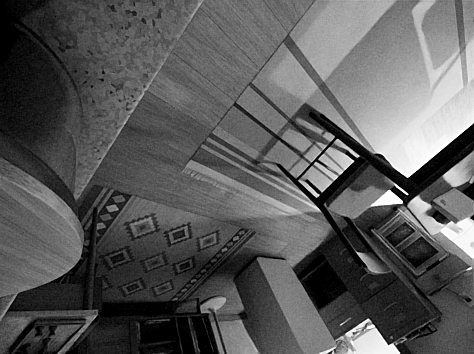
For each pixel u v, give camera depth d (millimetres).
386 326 2184
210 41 997
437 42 1461
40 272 99
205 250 1957
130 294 1959
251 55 1097
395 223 2910
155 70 187
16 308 789
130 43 170
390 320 2179
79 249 90
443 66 1617
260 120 1341
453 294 2383
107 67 174
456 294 2369
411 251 2672
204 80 1090
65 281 1226
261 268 2237
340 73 1340
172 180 1384
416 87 1650
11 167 57
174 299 2290
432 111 1902
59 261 94
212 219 1737
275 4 1000
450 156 919
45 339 859
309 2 1045
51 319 827
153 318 1970
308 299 2339
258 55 1109
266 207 1900
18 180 58
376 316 2258
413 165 2376
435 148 2321
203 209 1640
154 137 1175
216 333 2778
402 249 2729
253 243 2182
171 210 1527
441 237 2582
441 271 2275
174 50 969
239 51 1066
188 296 2358
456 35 1482
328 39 1183
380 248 2871
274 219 2056
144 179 1308
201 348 2192
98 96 184
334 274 3174
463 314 2294
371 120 1695
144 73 186
